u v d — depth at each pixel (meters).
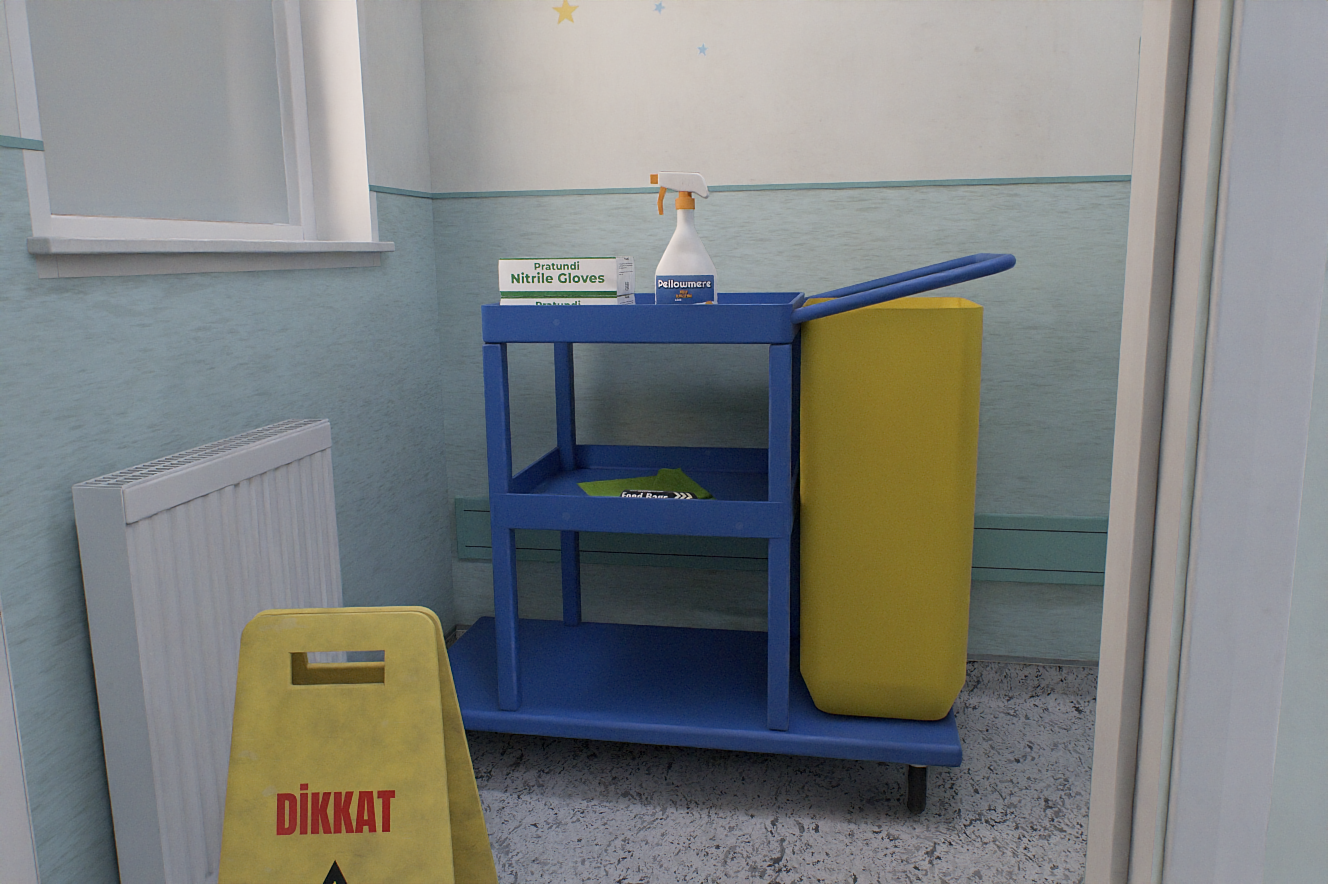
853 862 1.615
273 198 1.850
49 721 1.171
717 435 2.190
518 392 2.255
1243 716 0.561
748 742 1.723
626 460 2.156
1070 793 1.809
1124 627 0.625
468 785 1.185
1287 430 0.530
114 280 1.262
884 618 1.700
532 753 1.982
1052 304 2.016
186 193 1.608
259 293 1.572
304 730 1.045
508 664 1.793
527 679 1.949
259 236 1.765
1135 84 1.918
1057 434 2.059
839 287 2.086
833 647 1.726
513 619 1.781
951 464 1.631
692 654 2.058
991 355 2.055
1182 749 0.574
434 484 2.254
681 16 2.047
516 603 1.794
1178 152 0.568
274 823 1.036
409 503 2.127
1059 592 2.116
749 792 1.828
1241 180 0.515
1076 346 2.022
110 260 1.253
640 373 2.196
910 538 1.666
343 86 1.893
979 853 1.634
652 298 2.083
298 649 1.053
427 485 2.217
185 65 1.600
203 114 1.647
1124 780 0.638
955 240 2.028
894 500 1.659
